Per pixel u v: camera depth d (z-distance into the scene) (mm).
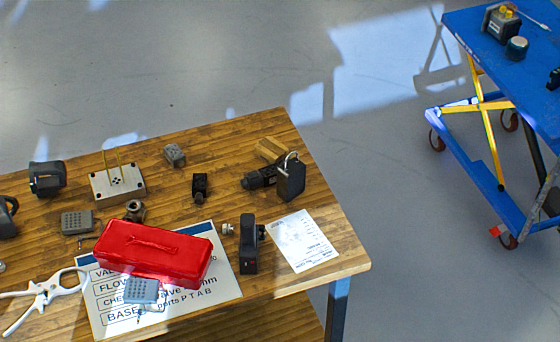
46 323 2203
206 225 2449
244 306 2284
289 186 2462
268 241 2410
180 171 2609
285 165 2415
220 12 4677
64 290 2264
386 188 3721
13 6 4699
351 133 3976
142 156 2655
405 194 3696
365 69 4325
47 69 4299
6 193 2535
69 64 4331
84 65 4326
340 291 2500
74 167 2617
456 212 3623
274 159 2587
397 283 3347
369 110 4096
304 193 2547
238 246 2396
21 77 4251
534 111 2977
